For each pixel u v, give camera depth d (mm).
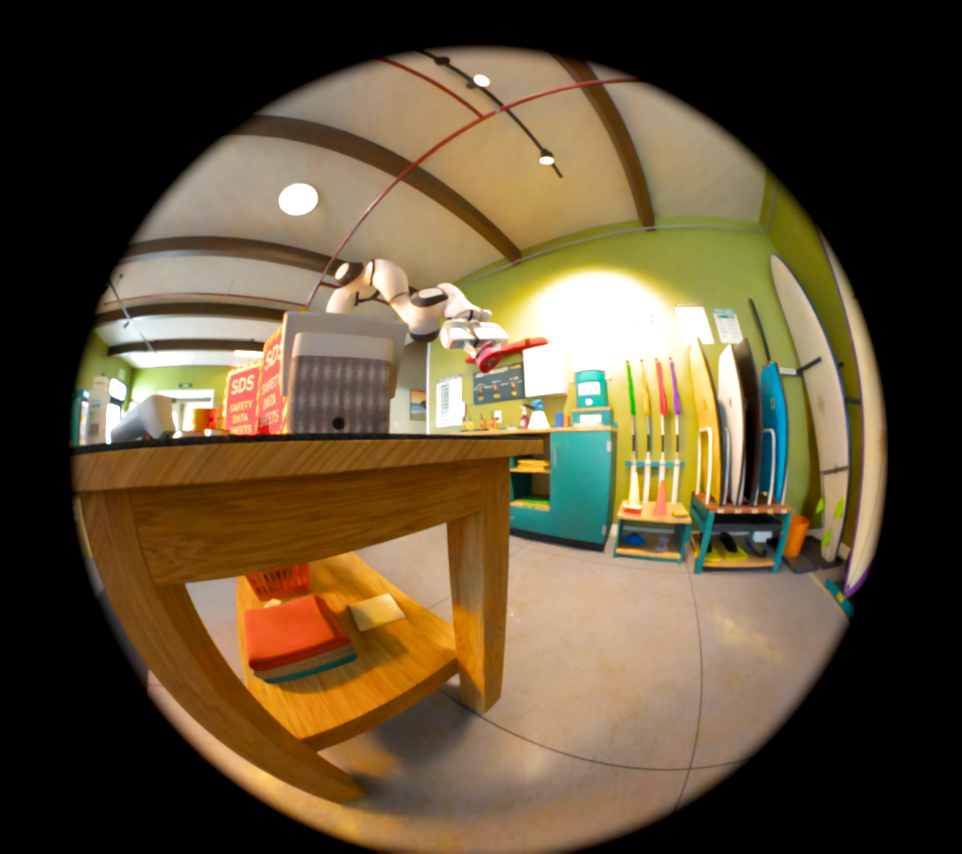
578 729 303
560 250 1840
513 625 856
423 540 1860
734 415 846
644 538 1456
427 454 226
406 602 681
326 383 279
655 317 1408
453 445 254
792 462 676
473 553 394
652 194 805
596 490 1461
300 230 1223
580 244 1689
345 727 193
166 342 1303
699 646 425
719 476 879
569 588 1101
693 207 677
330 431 288
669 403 1447
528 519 1800
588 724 311
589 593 1023
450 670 434
